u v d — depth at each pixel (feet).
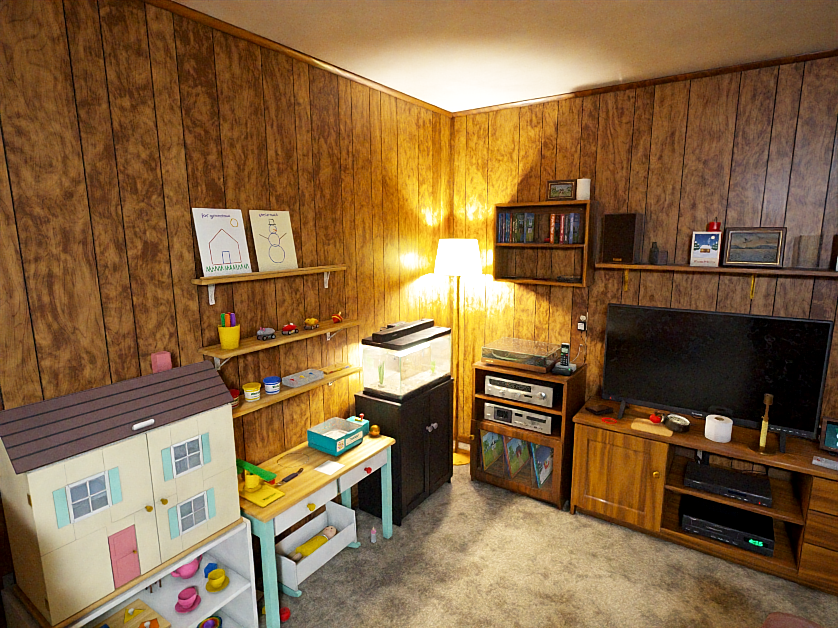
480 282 10.927
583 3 5.512
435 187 10.478
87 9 4.805
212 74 5.967
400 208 9.486
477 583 7.147
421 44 6.707
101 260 5.125
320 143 7.567
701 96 8.006
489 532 8.344
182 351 5.982
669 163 8.420
